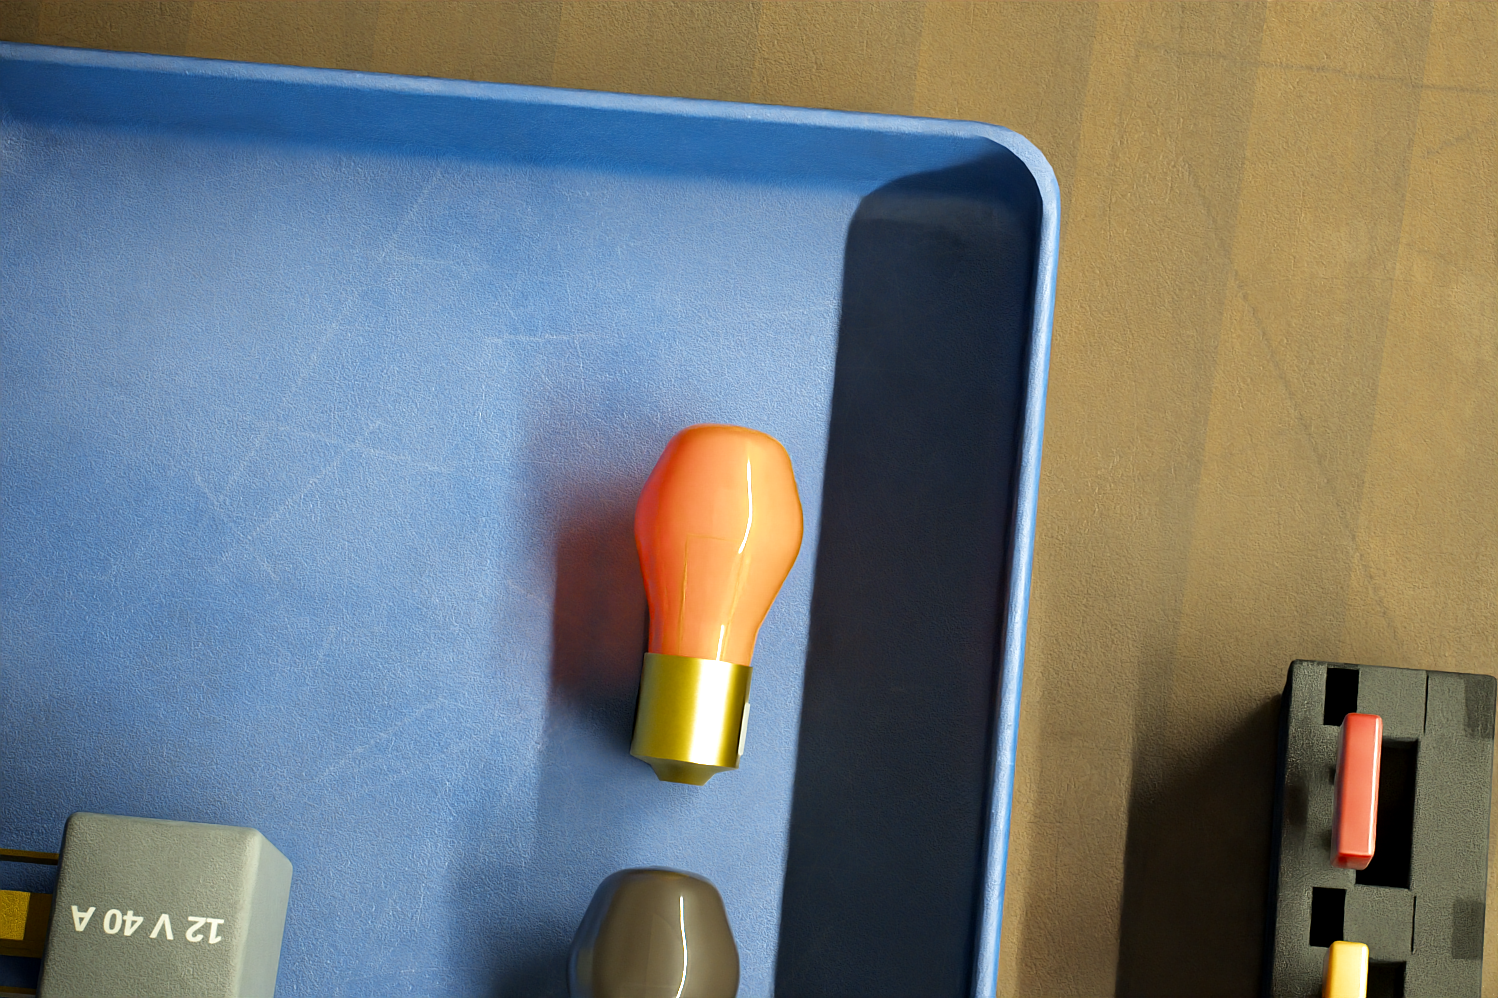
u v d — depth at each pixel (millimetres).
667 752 579
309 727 596
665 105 591
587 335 610
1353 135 621
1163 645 602
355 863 591
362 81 592
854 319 611
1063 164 620
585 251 614
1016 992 589
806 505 604
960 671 598
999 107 622
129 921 560
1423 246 617
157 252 614
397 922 589
